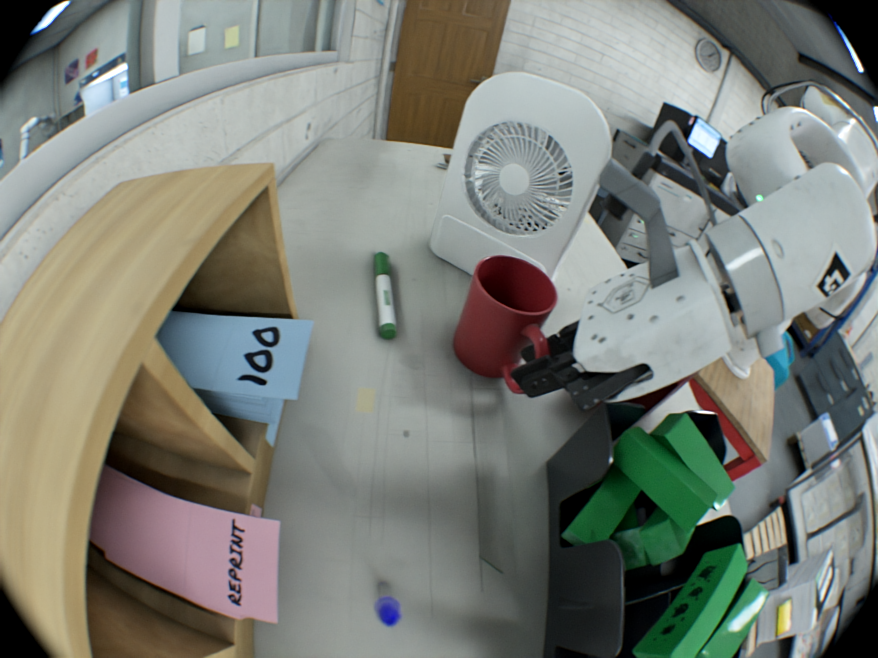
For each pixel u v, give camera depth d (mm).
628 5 1297
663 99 1972
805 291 86
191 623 101
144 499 136
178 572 114
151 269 96
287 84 464
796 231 82
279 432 249
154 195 137
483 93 283
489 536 222
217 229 127
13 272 62
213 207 131
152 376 90
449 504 237
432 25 1648
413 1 1469
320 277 382
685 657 62
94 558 91
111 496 125
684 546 140
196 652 69
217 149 325
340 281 383
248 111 369
